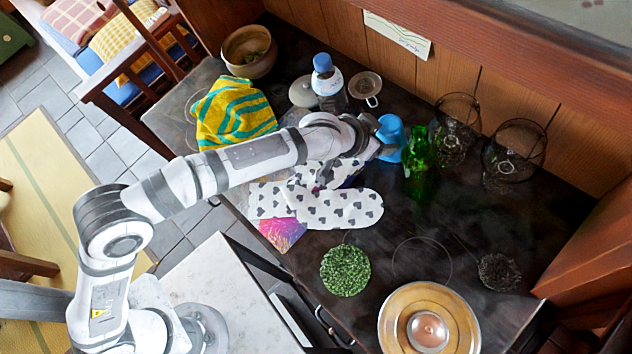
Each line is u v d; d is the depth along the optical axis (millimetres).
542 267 644
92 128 2321
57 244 2002
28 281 1947
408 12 290
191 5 920
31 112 2523
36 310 572
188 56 1712
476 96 695
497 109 679
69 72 2615
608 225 460
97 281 443
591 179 639
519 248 665
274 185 834
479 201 716
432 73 739
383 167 794
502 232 683
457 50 282
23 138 2432
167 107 1023
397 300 665
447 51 659
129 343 589
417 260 698
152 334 652
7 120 2557
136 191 407
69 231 2020
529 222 679
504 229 684
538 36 225
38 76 2683
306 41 1001
